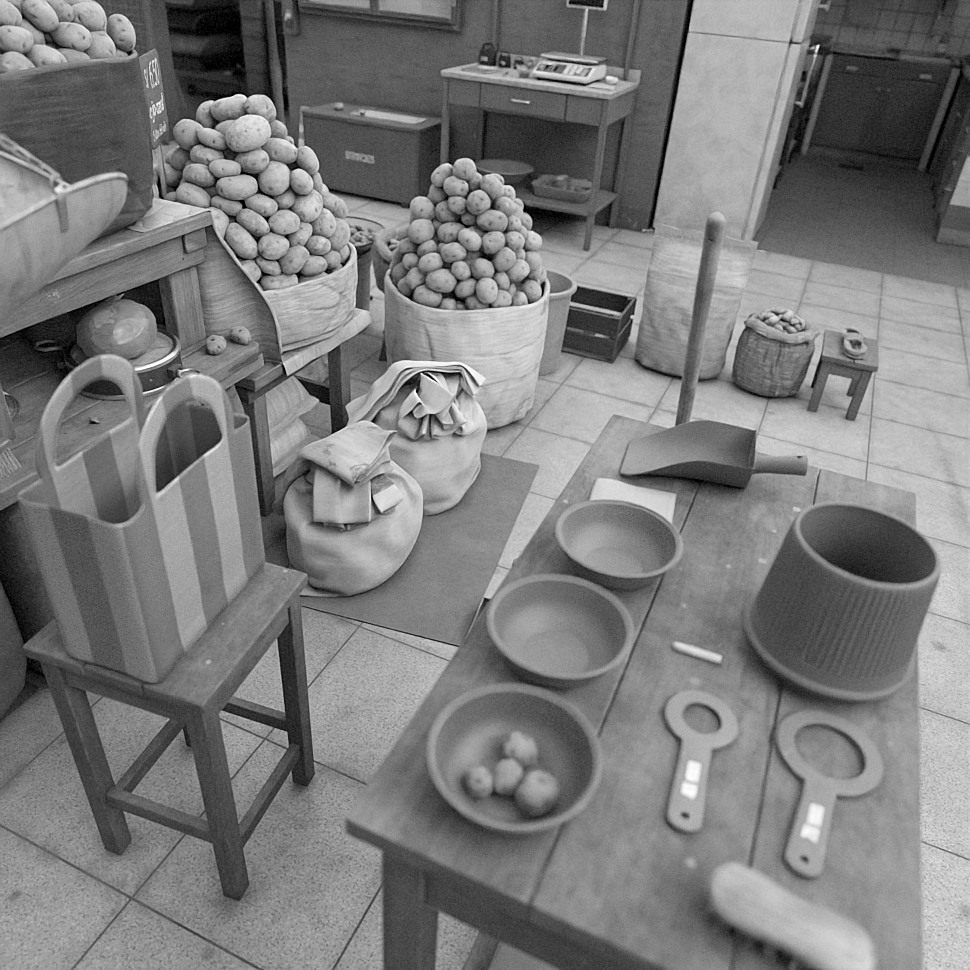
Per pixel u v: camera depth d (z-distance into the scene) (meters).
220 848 1.408
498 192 2.629
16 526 1.605
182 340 2.010
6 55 1.406
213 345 2.001
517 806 0.793
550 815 0.778
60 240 0.975
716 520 1.222
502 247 2.633
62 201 0.951
